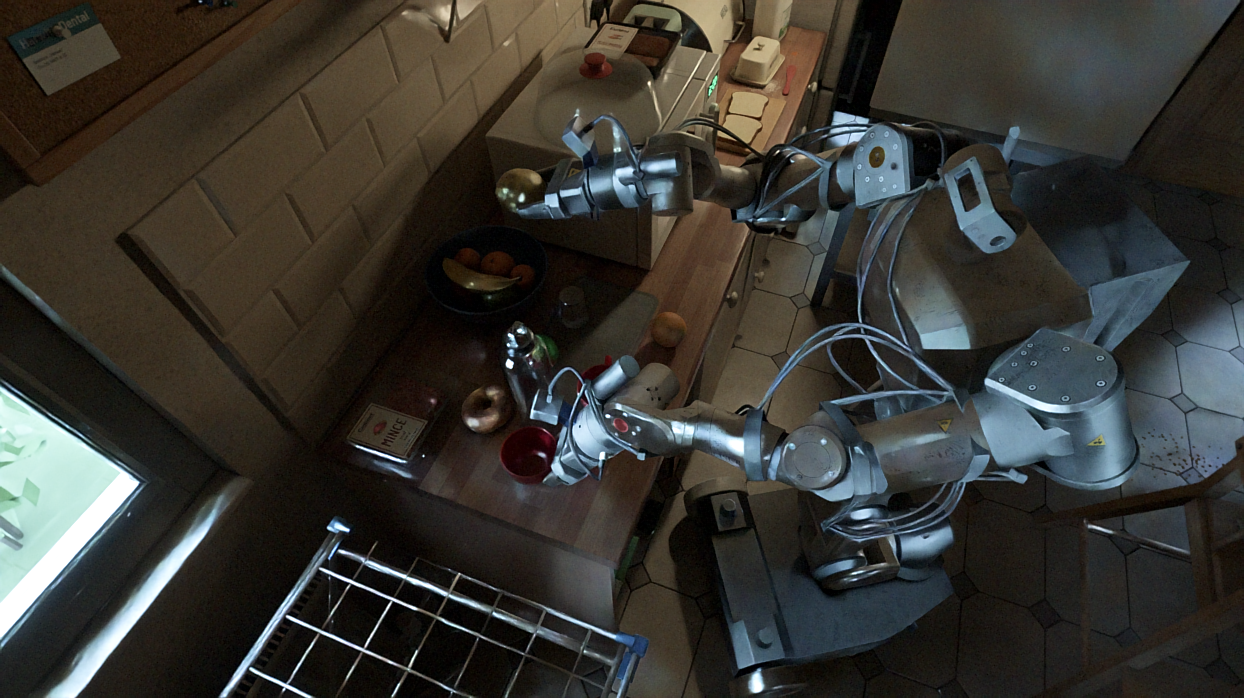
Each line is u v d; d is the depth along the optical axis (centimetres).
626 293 138.6
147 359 81.4
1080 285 73.5
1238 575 135.8
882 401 113.1
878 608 171.9
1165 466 215.1
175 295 82.5
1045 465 74.8
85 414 80.1
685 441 86.3
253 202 88.8
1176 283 263.4
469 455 116.1
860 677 177.5
